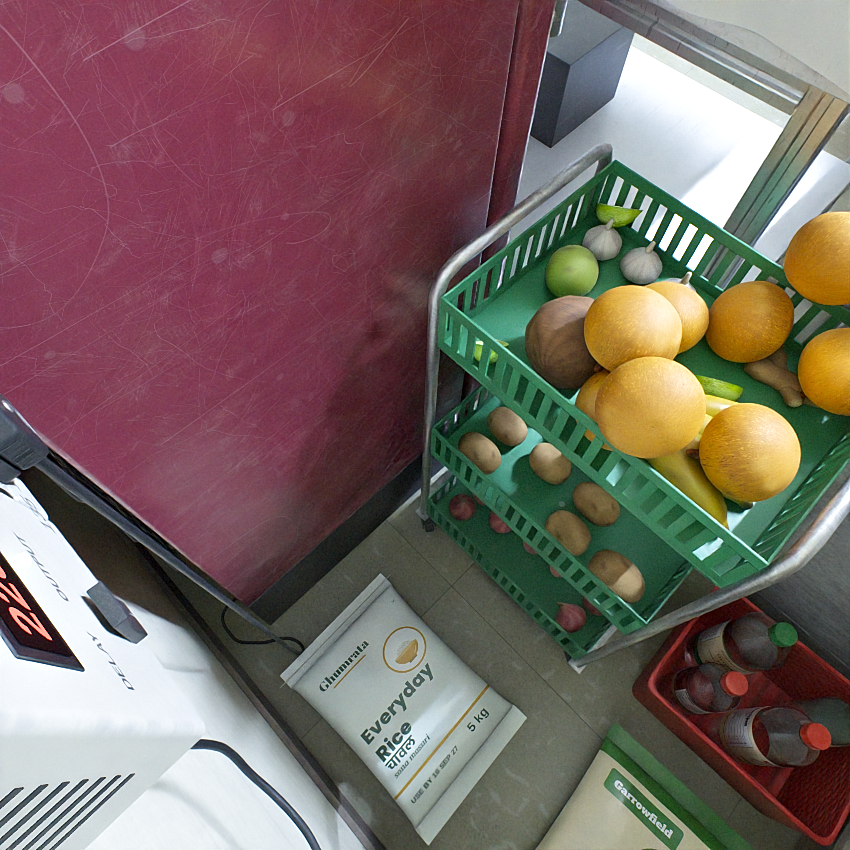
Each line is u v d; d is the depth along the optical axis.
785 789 1.124
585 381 0.645
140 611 0.864
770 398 0.696
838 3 0.546
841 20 0.550
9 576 0.195
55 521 0.836
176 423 0.569
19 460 0.277
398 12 0.442
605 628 1.085
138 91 0.347
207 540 0.772
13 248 0.355
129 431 0.530
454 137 0.587
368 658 1.122
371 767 1.062
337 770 1.123
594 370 0.622
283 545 0.975
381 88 0.478
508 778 1.125
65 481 0.334
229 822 0.545
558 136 1.503
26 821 0.181
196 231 0.439
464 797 1.068
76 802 0.202
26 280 0.373
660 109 1.587
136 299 0.441
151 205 0.400
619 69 1.519
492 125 0.620
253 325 0.555
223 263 0.478
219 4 0.348
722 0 0.603
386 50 0.457
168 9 0.331
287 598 1.177
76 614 0.228
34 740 0.150
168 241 0.428
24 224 0.350
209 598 1.250
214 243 0.459
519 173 0.727
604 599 0.889
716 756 1.041
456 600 1.260
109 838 0.359
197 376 0.546
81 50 0.314
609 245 0.754
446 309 0.646
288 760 0.979
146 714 0.211
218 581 0.885
